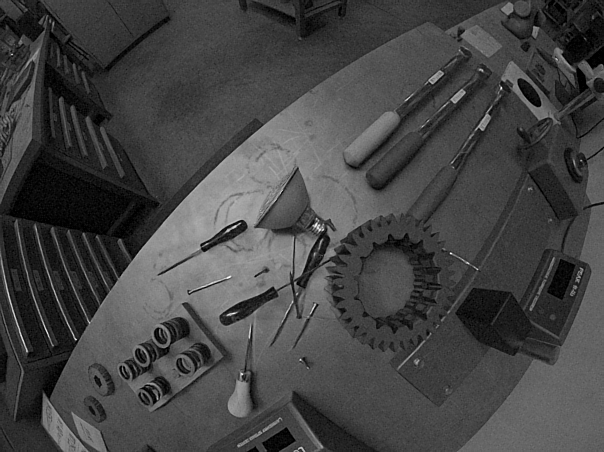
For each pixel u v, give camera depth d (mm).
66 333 371
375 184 305
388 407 272
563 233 313
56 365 281
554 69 539
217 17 1519
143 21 1325
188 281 305
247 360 279
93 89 1254
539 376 242
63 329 366
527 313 252
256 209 322
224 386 279
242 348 290
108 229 1029
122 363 218
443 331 263
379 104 351
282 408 247
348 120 345
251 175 331
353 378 282
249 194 326
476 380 273
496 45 530
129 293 301
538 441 142
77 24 801
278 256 311
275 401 276
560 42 1510
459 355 256
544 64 508
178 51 1445
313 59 1382
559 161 244
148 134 1300
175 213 322
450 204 322
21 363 178
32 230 421
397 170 305
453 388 247
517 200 294
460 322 264
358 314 224
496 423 245
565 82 529
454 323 264
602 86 204
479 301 236
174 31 1511
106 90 1413
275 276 307
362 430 265
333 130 342
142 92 1375
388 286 304
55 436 208
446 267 240
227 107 1317
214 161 1242
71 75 898
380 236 241
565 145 250
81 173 617
